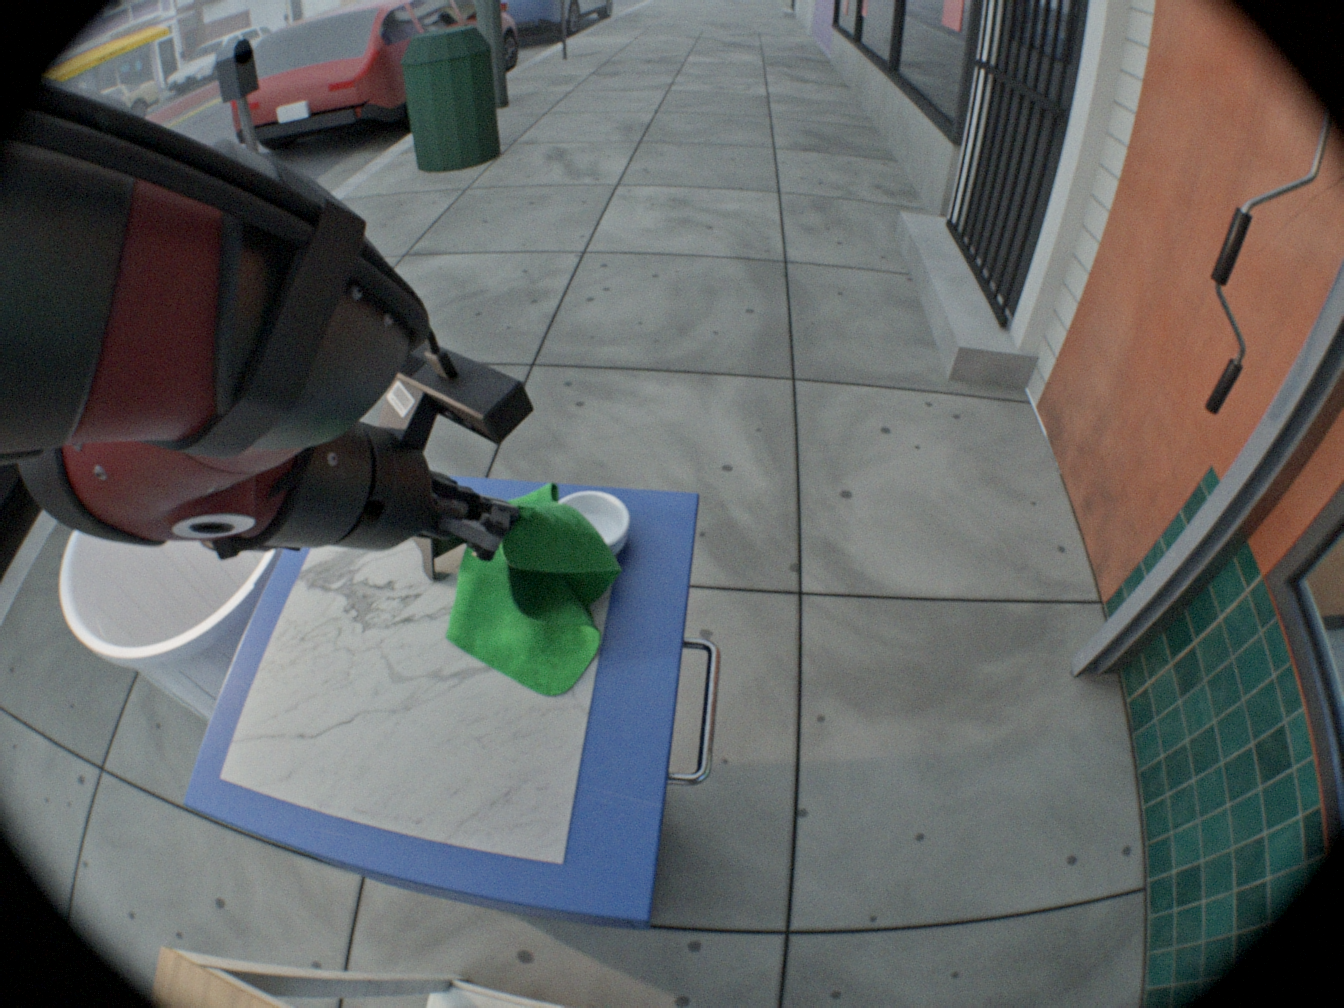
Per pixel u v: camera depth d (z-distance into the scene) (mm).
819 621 1691
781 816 1335
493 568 579
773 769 1416
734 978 1064
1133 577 1549
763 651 1633
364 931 1087
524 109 5086
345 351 158
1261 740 888
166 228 94
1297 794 719
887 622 1685
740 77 6042
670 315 2642
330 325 148
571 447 2122
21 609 1566
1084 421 1906
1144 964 933
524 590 561
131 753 1300
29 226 61
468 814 444
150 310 95
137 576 1162
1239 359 740
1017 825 1271
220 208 96
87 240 74
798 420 2218
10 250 59
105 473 174
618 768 477
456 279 2883
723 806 1355
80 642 1519
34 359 72
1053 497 1985
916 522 1917
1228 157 1009
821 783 1387
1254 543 1047
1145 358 1534
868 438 2161
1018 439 2172
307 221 125
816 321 2630
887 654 1619
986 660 1593
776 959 1093
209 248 106
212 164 90
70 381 82
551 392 2309
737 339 2530
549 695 517
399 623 560
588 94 5418
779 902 1190
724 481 2026
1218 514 1022
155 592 1221
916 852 1252
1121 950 977
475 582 566
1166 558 1197
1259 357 1036
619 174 3778
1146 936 989
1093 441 1843
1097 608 1685
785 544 1864
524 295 2763
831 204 3500
